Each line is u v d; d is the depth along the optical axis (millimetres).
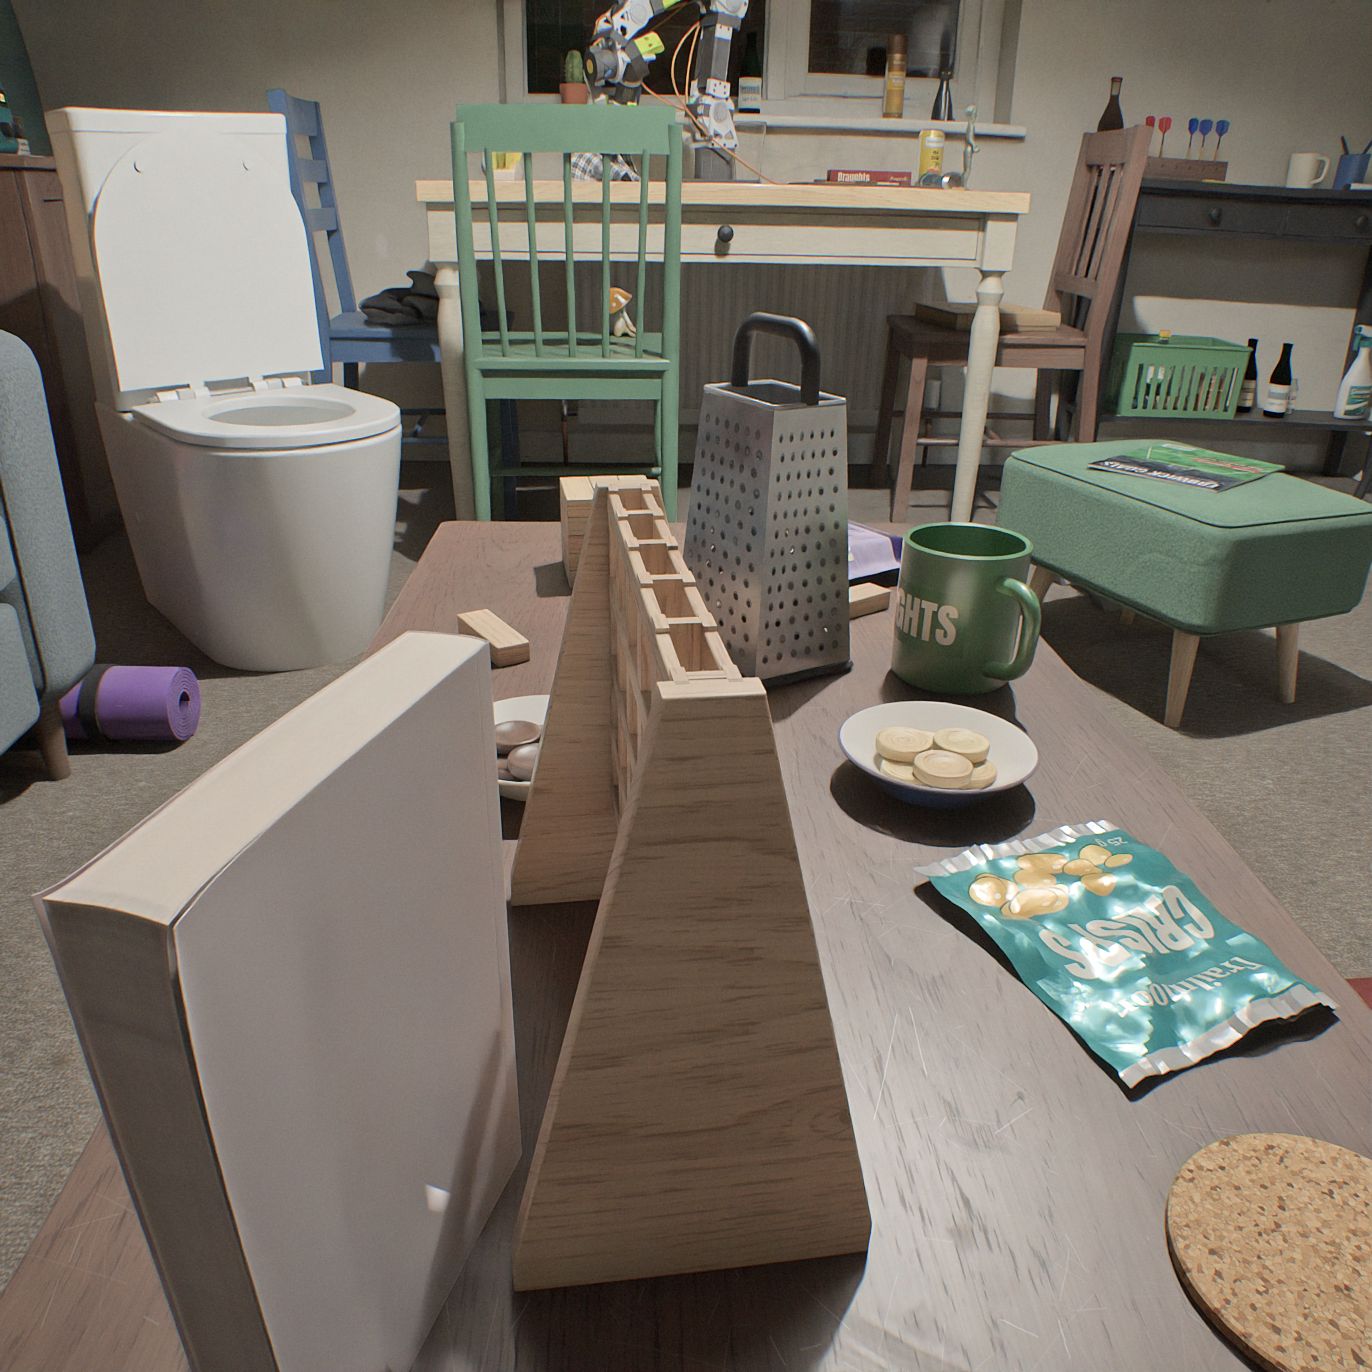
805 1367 297
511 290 3044
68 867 1274
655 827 253
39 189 2075
